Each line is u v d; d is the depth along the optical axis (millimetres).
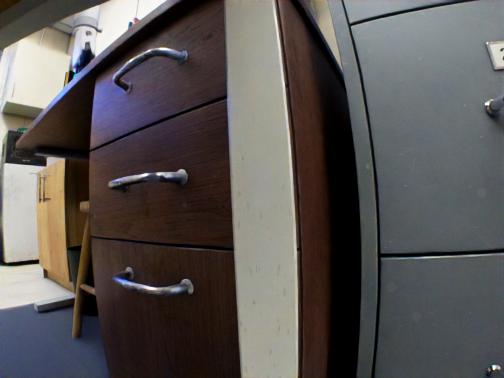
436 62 250
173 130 326
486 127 221
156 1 1604
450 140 245
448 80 243
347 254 456
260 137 159
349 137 586
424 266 258
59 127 740
